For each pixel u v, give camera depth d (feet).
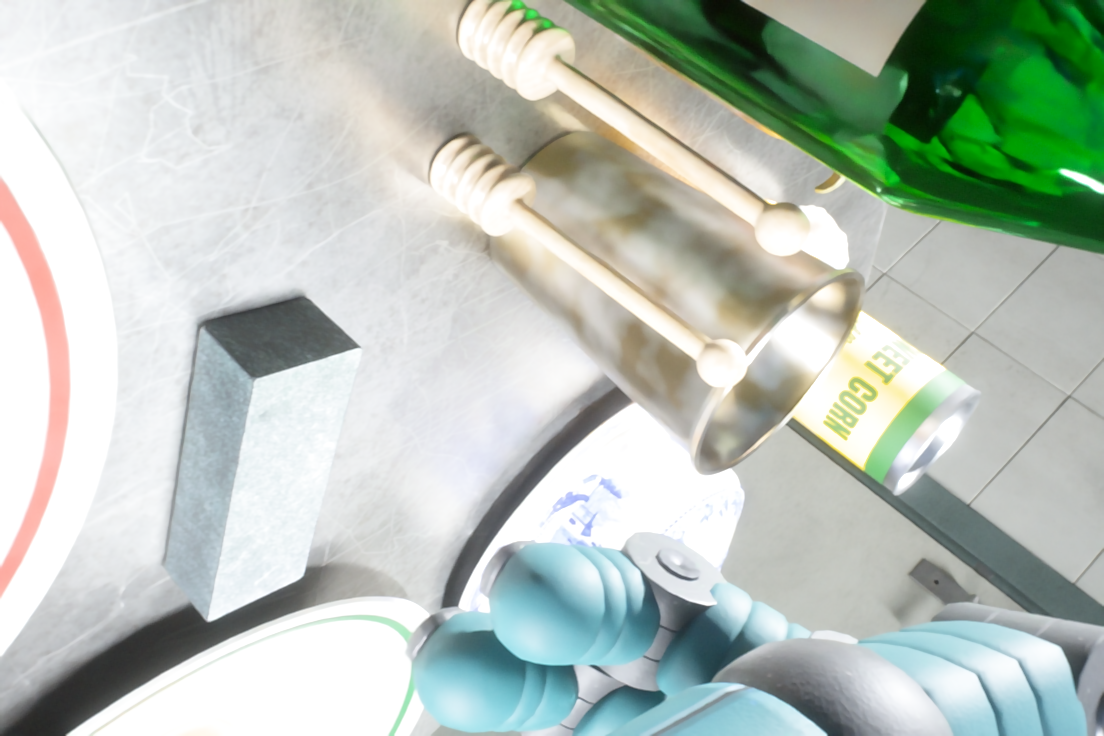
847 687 0.266
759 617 0.420
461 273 1.161
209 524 1.006
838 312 1.110
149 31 0.714
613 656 0.409
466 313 1.219
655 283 1.008
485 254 1.172
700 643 0.411
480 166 0.988
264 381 0.895
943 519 5.910
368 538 1.391
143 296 0.856
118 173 0.766
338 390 0.980
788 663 0.276
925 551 5.874
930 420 1.856
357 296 1.055
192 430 0.979
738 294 0.973
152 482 1.008
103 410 0.811
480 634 0.422
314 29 0.812
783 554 5.947
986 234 6.907
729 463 1.122
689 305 0.987
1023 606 5.670
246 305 0.949
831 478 6.150
